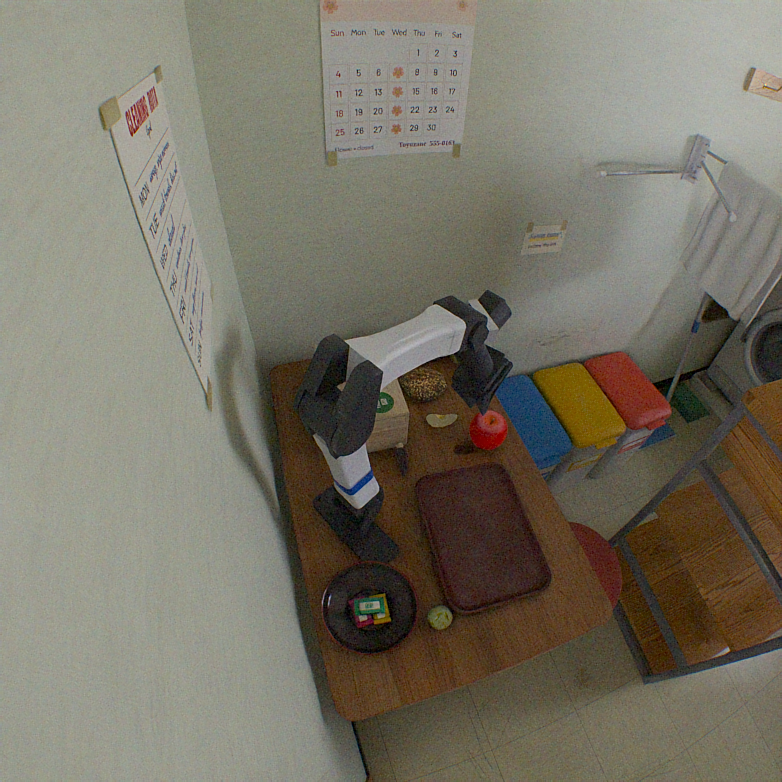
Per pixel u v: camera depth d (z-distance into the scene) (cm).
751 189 86.2
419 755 101.6
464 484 89.7
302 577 95.9
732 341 186.8
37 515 11.5
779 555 97.6
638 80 83.7
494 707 111.7
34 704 8.2
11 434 11.0
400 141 82.1
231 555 37.2
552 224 110.1
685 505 110.6
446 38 68.5
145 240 29.0
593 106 86.7
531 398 143.4
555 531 83.0
